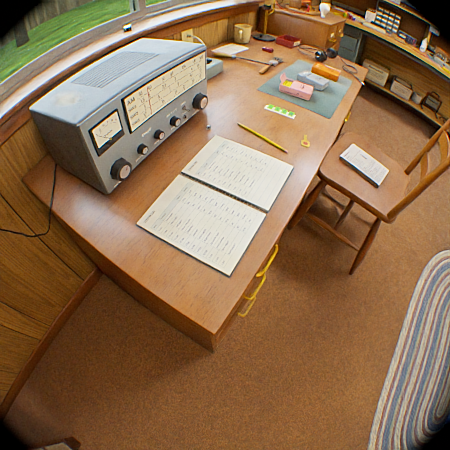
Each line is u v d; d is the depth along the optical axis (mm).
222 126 690
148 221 526
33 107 428
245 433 892
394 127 2013
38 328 936
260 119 712
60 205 552
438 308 1148
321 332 1132
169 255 497
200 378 1026
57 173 605
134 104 468
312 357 1072
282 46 1071
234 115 719
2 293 684
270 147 651
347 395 963
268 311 1188
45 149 649
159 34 743
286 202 565
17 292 759
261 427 906
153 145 605
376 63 1982
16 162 569
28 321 860
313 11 1086
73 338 1073
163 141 656
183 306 449
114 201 558
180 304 451
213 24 946
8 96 485
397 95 1978
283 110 742
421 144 1929
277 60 933
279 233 527
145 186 579
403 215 1488
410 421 823
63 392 920
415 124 2111
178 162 617
